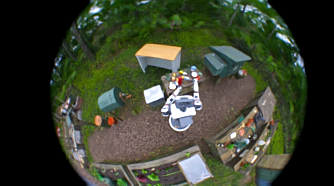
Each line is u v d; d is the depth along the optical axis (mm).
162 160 1102
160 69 2762
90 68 2943
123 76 2626
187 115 894
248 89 2541
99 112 1910
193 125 1973
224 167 1368
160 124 1961
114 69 2823
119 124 1863
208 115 2093
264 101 1426
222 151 971
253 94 2448
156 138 1795
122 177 768
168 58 1758
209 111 2144
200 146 1725
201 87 2477
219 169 1357
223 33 4874
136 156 1510
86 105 1965
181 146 1727
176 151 1537
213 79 2642
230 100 2305
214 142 1159
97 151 1252
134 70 2749
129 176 846
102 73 2668
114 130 1758
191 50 3327
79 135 1216
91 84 2468
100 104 1124
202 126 1960
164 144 1737
